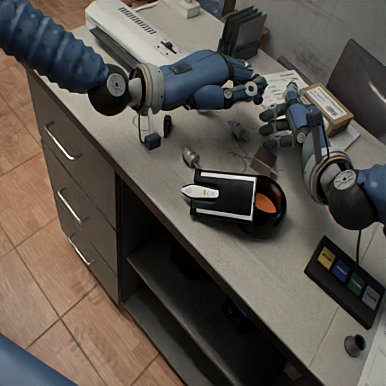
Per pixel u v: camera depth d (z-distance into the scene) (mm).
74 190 1006
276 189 638
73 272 1439
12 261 1406
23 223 1519
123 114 748
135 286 1314
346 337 543
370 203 428
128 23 845
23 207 1567
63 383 153
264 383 917
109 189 786
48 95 807
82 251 1314
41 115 919
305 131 577
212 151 736
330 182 483
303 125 584
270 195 668
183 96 598
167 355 1230
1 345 156
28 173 1684
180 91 592
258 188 672
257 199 668
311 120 441
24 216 1541
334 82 1845
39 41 456
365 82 1649
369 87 1632
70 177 976
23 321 1278
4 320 1263
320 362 513
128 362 1278
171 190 652
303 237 651
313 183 519
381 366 526
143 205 933
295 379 742
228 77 622
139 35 820
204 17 1106
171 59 784
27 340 1242
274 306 555
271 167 702
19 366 153
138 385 1238
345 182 447
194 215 606
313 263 601
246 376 919
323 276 590
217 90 612
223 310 1001
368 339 551
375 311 566
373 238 688
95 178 823
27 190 1625
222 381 1214
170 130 748
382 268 647
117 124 726
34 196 1614
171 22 1039
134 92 553
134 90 552
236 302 570
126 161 670
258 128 816
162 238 1123
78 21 2613
